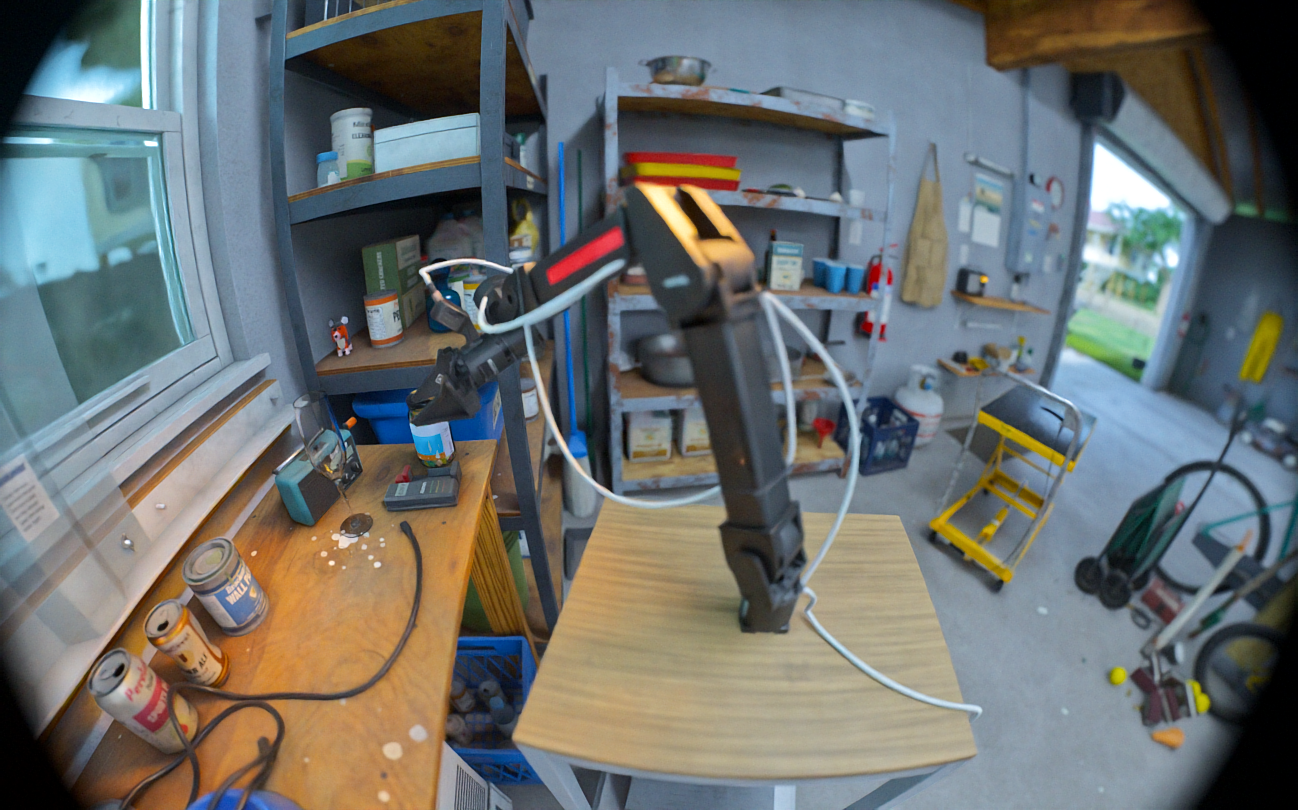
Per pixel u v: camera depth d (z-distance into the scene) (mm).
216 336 521
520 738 314
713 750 306
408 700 332
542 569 1000
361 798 225
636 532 585
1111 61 1375
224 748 214
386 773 254
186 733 196
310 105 643
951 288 2144
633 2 1342
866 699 332
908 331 2236
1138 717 568
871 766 264
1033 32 1096
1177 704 498
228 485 426
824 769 272
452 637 415
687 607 468
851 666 372
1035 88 1547
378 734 289
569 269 435
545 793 790
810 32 1450
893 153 1352
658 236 328
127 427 320
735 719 334
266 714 267
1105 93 1281
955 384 2465
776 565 373
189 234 423
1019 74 1510
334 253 881
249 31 380
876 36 1453
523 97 1243
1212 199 1620
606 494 496
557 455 2058
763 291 362
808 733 310
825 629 422
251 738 236
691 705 352
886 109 1648
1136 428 2302
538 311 394
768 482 372
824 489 1965
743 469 370
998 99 1600
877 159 1773
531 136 1588
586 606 469
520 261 1286
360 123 644
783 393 1772
